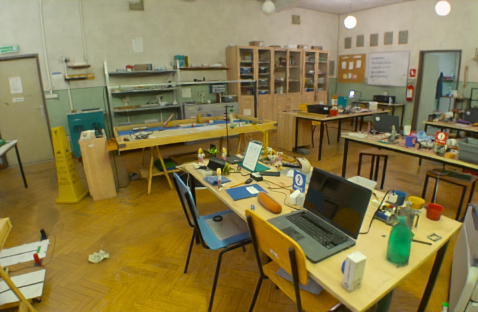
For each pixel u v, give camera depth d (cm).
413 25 578.0
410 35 590.3
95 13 453.1
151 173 314.1
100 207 287.7
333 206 109.0
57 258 198.4
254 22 624.9
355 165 403.1
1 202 297.5
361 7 666.4
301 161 177.1
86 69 470.5
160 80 547.9
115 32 480.1
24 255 198.4
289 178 167.6
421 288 158.4
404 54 613.2
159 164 343.9
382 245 97.0
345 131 658.0
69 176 294.4
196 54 573.2
